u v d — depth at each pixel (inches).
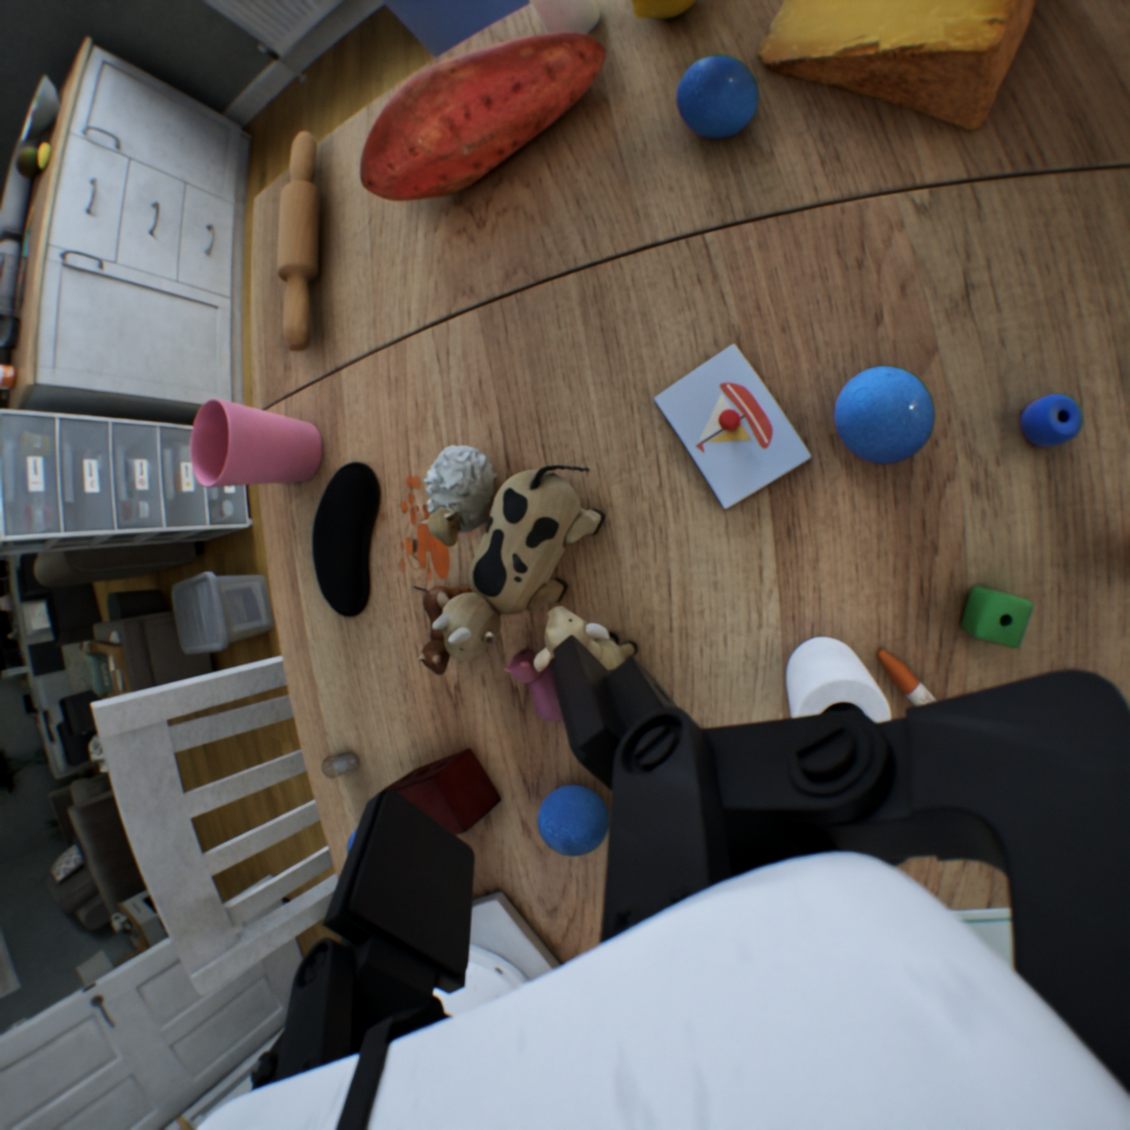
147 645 65.46
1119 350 5.81
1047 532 7.12
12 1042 34.27
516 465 12.69
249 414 13.35
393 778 16.46
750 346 9.62
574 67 8.83
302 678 18.24
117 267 45.71
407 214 13.43
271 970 75.33
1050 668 7.28
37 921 93.51
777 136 8.36
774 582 10.06
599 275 10.96
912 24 5.33
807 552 9.66
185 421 63.20
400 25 45.41
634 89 9.61
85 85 36.10
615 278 10.78
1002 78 5.40
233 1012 65.89
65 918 97.49
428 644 12.18
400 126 9.39
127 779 16.29
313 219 14.51
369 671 16.25
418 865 3.70
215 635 58.93
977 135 6.27
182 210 52.94
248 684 21.31
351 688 16.84
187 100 49.79
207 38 44.18
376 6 46.41
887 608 8.95
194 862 18.52
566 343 11.61
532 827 13.88
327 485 15.96
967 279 7.16
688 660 11.18
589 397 11.53
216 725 20.56
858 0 6.00
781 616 10.07
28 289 38.63
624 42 9.41
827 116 7.72
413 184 11.15
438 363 13.48
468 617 10.12
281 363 16.94
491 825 14.62
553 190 11.13
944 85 5.72
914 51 5.47
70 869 95.62
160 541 64.70
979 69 4.92
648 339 10.66
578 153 10.64
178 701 18.31
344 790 18.00
